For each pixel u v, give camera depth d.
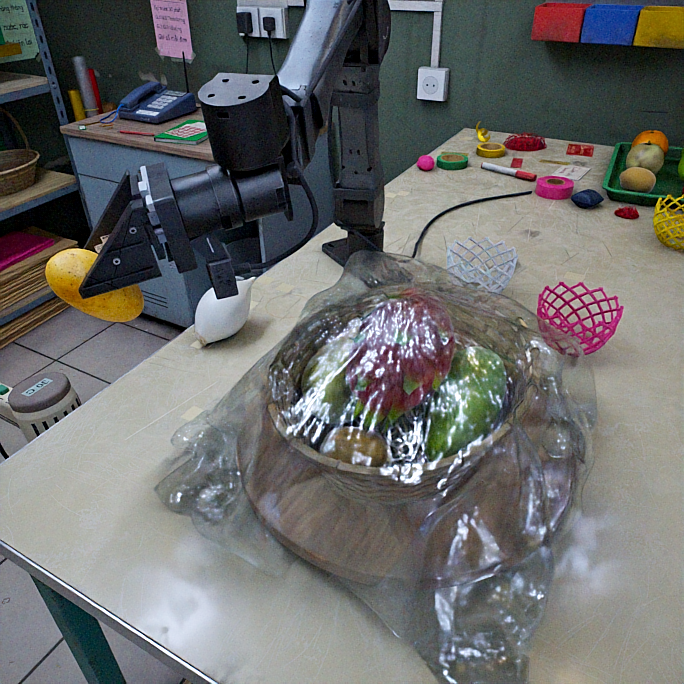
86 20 2.336
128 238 0.518
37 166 2.619
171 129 1.913
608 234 1.103
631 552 0.547
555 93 1.628
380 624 0.495
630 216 1.157
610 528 0.569
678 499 0.596
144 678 1.256
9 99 2.034
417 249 1.068
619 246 1.061
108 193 2.090
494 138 1.610
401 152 1.947
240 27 1.933
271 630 0.493
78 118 2.328
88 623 0.760
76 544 0.566
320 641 0.485
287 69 0.620
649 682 0.453
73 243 2.441
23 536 0.575
